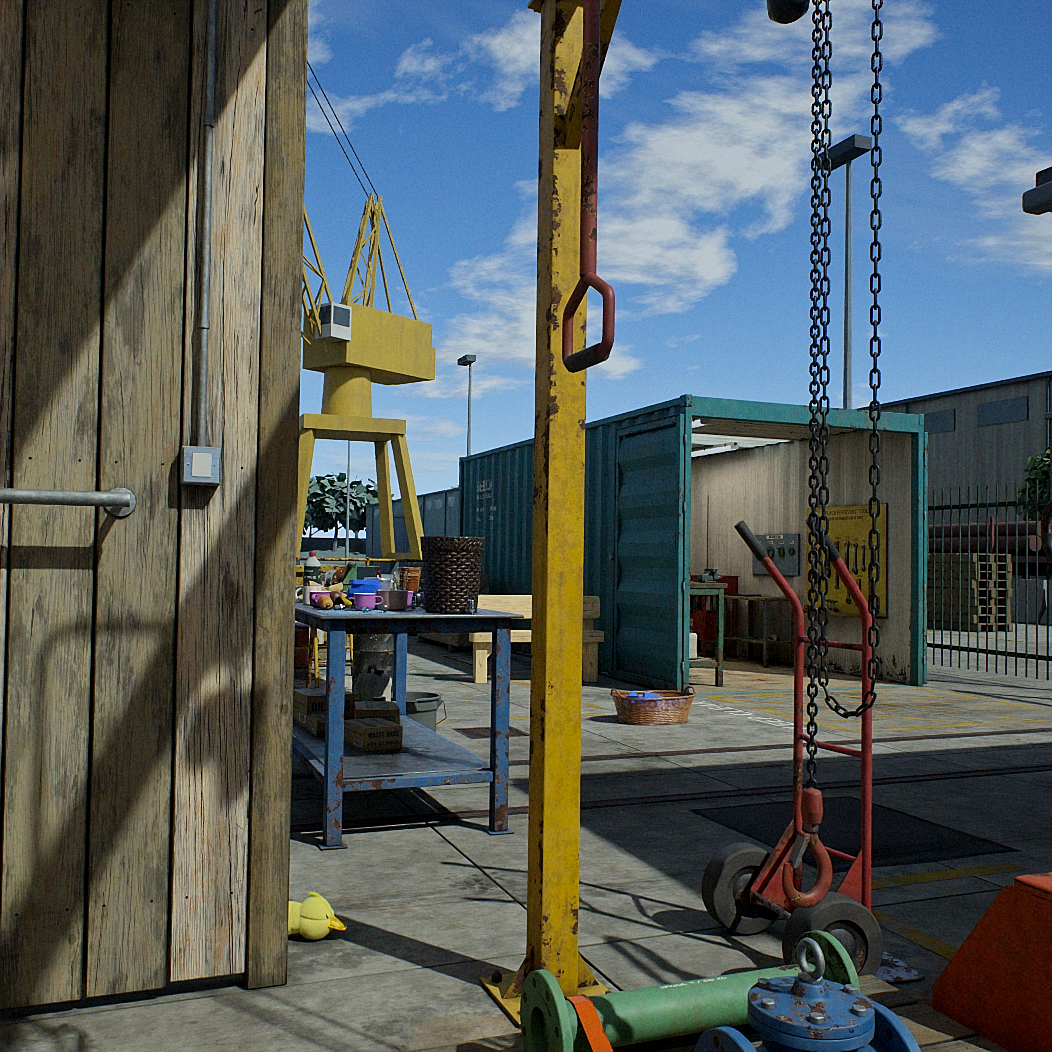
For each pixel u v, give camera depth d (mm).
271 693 2596
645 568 8976
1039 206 3599
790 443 11165
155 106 2523
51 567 2415
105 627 2456
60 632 2420
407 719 5371
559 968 2511
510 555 12215
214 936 2533
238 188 2592
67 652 2424
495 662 4091
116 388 2476
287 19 2647
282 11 2642
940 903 3309
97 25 2478
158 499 2506
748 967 2760
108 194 2480
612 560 9674
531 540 11659
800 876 2998
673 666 8456
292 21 2651
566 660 2535
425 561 4125
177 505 2525
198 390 2524
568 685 2536
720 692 8615
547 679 2516
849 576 2665
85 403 2450
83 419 2448
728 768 5427
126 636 2472
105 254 2477
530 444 11679
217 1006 2469
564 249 2557
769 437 10793
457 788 4857
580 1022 1813
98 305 2465
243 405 2585
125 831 2462
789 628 11098
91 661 2516
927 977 2712
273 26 2633
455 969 2713
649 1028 1857
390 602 4219
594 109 1500
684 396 8464
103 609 2455
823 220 1739
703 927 3056
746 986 1952
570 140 2556
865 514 9936
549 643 2520
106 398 2467
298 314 2641
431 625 3996
